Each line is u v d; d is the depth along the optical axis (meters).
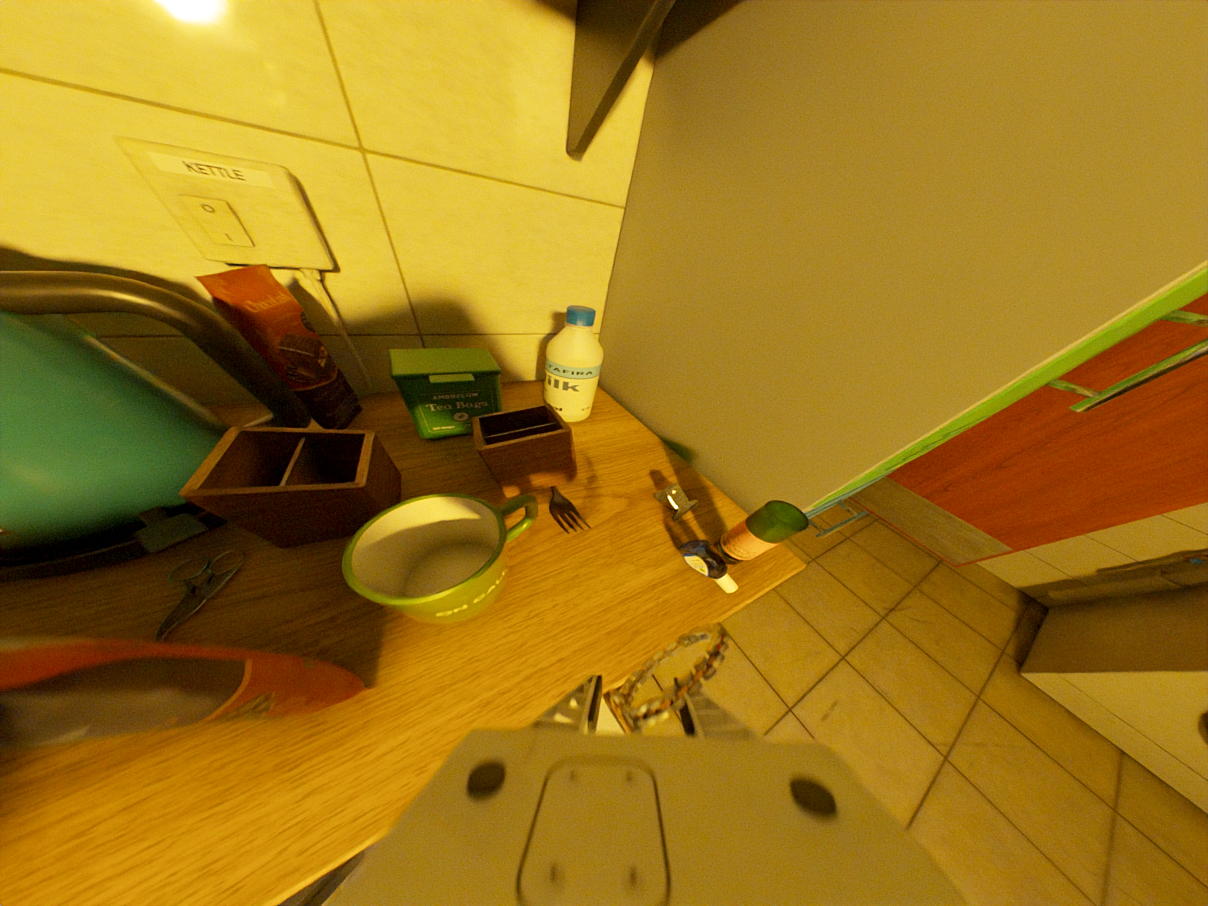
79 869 0.122
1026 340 0.160
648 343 0.415
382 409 0.397
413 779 0.153
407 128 0.259
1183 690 0.768
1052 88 0.135
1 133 0.192
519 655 0.202
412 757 0.159
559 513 0.299
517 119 0.282
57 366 0.163
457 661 0.195
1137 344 0.878
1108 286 0.137
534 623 0.219
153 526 0.199
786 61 0.208
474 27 0.235
